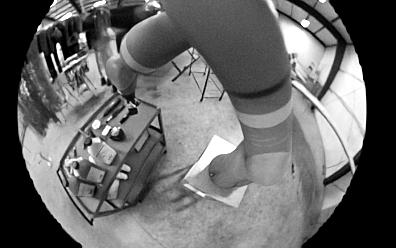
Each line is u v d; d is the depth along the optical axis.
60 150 0.662
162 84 2.443
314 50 3.356
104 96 1.877
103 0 3.408
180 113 1.876
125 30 1.250
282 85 0.088
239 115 0.182
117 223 0.435
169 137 1.509
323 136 1.833
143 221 0.596
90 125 0.522
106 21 0.766
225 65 0.089
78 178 0.181
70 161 0.252
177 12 0.057
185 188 1.026
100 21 0.665
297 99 3.851
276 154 0.148
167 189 0.983
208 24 0.057
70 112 1.300
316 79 3.975
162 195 0.915
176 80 2.651
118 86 0.322
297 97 4.104
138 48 0.152
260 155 0.172
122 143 0.512
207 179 0.485
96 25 0.675
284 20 4.343
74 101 1.551
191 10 0.051
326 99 2.269
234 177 0.353
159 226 0.595
